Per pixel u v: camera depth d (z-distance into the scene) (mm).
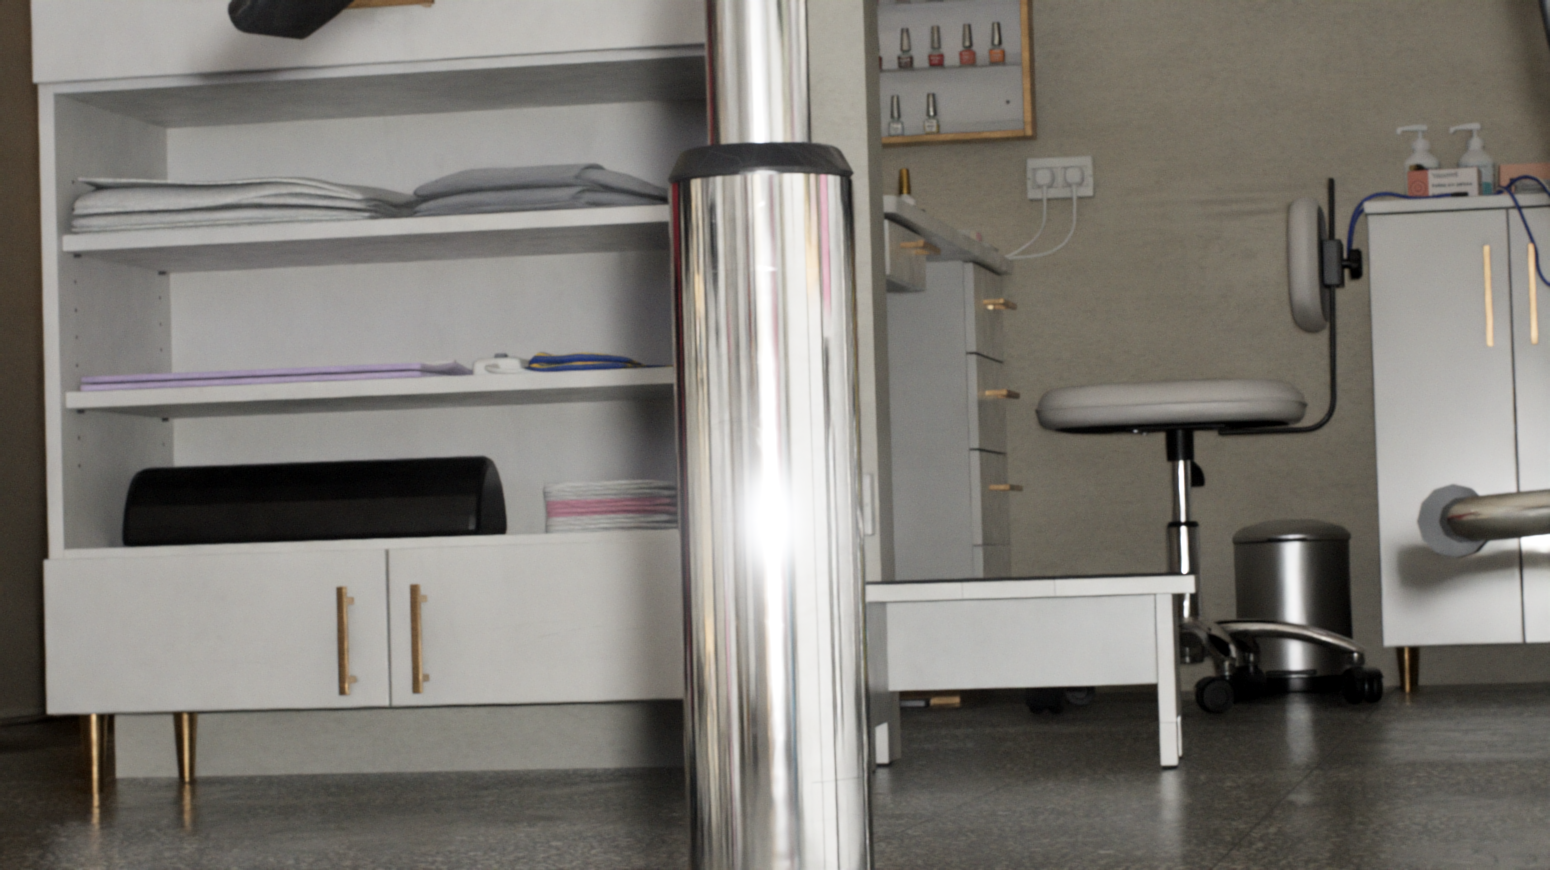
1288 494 6453
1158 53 6525
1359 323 6439
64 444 4190
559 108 4446
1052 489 6535
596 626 4030
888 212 5350
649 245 4353
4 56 6683
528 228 4099
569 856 3008
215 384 4174
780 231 979
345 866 2974
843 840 978
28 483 6716
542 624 4042
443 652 4063
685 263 989
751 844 973
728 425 979
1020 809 3423
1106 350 6525
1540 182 6011
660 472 4406
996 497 6384
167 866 3033
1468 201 6053
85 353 4261
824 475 980
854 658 985
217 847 3241
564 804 3714
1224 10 6505
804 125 998
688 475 988
